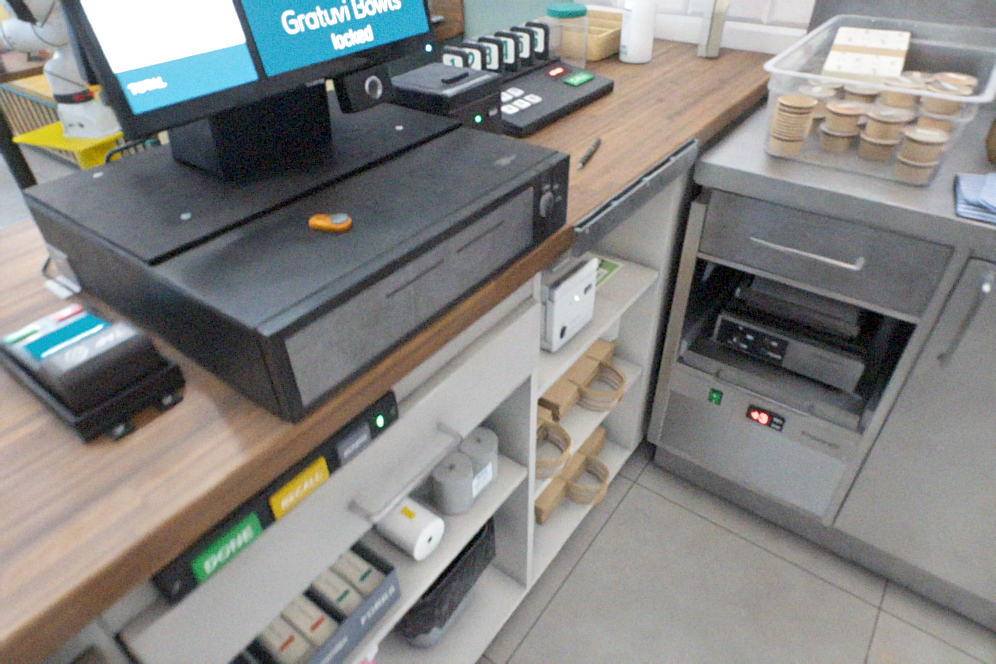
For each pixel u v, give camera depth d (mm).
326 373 533
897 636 1327
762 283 1276
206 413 546
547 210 746
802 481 1355
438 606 1050
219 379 582
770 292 1263
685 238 1224
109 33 477
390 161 730
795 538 1520
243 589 559
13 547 442
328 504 616
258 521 529
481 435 1022
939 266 979
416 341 631
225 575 534
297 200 650
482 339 771
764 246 1094
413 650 1203
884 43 1228
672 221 1212
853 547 1432
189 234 580
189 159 699
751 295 1212
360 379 581
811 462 1314
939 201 962
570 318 1053
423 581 903
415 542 893
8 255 773
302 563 616
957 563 1224
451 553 941
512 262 723
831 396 1250
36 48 2075
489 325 779
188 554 486
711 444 1466
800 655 1299
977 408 1053
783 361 1293
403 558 934
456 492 960
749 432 1378
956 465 1125
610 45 1473
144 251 556
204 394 566
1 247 789
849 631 1337
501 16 1876
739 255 1173
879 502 1261
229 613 555
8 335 594
